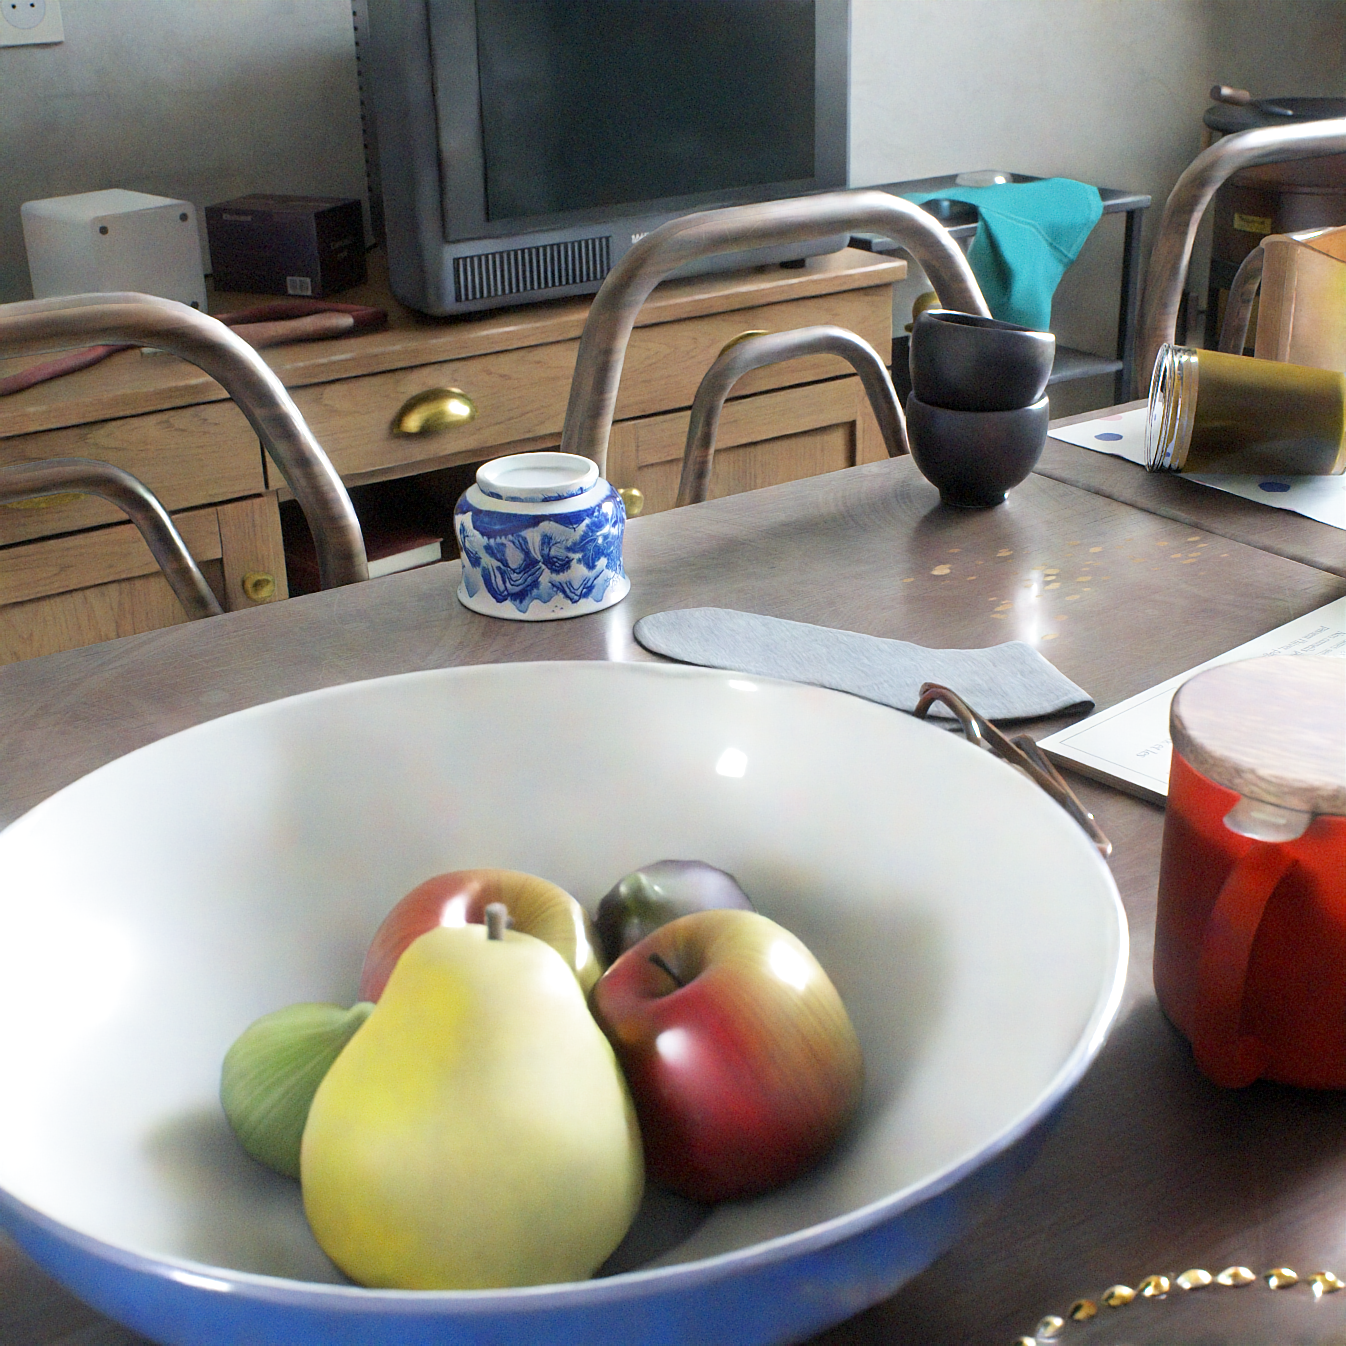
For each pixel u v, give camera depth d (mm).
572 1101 427
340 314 2034
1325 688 543
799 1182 475
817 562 949
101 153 2256
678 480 2282
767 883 564
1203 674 555
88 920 515
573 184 2068
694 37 2093
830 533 989
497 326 2070
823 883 556
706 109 2131
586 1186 423
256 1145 472
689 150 2135
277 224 2210
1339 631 836
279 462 1071
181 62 2273
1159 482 1053
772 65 2160
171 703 810
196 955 533
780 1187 475
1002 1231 487
